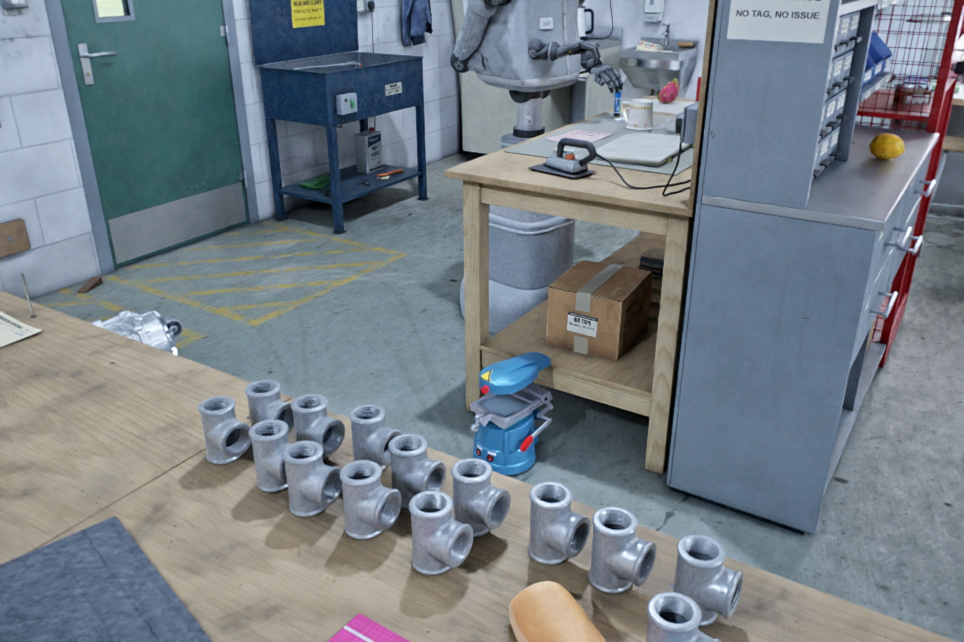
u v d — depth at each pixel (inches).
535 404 97.21
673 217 85.02
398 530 35.98
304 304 144.77
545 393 98.30
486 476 34.56
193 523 36.47
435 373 120.90
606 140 111.07
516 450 96.31
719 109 75.86
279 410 41.02
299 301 146.02
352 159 212.40
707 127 77.05
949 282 153.24
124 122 155.37
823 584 80.38
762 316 80.64
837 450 93.63
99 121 151.05
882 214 73.42
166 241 169.28
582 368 99.65
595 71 123.91
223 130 175.46
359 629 30.64
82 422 44.35
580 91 230.80
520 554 34.51
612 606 31.76
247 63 176.82
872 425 107.23
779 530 87.88
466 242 100.95
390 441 37.06
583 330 101.84
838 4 67.61
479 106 228.13
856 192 80.11
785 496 86.23
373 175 199.17
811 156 72.92
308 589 32.66
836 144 91.14
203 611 31.59
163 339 113.66
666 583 32.90
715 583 29.86
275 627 30.83
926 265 161.54
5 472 40.10
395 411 110.94
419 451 36.32
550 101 222.92
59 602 31.85
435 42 231.30
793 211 75.46
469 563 34.02
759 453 86.12
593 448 102.51
